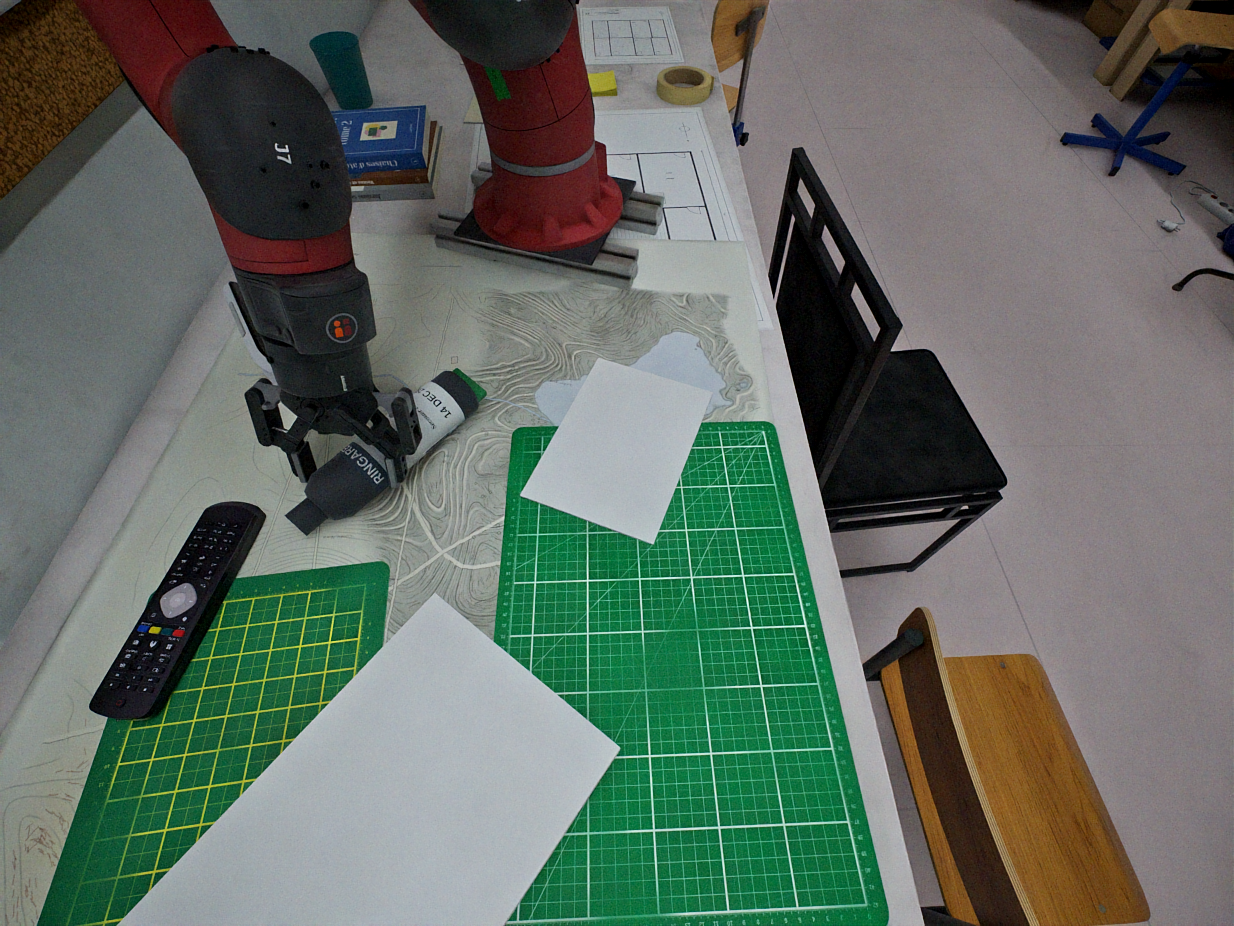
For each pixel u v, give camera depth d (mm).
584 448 602
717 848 410
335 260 403
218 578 499
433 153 891
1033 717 931
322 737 431
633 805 424
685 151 946
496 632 495
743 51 1664
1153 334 2069
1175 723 1339
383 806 406
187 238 719
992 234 2397
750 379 665
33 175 528
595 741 431
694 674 477
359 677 455
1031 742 910
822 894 396
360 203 856
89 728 453
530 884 385
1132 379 1946
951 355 2002
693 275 768
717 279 764
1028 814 855
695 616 505
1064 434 1812
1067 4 3839
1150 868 1183
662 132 980
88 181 583
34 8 509
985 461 1189
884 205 2509
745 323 717
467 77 1090
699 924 386
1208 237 2398
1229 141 2843
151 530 550
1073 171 2677
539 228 726
